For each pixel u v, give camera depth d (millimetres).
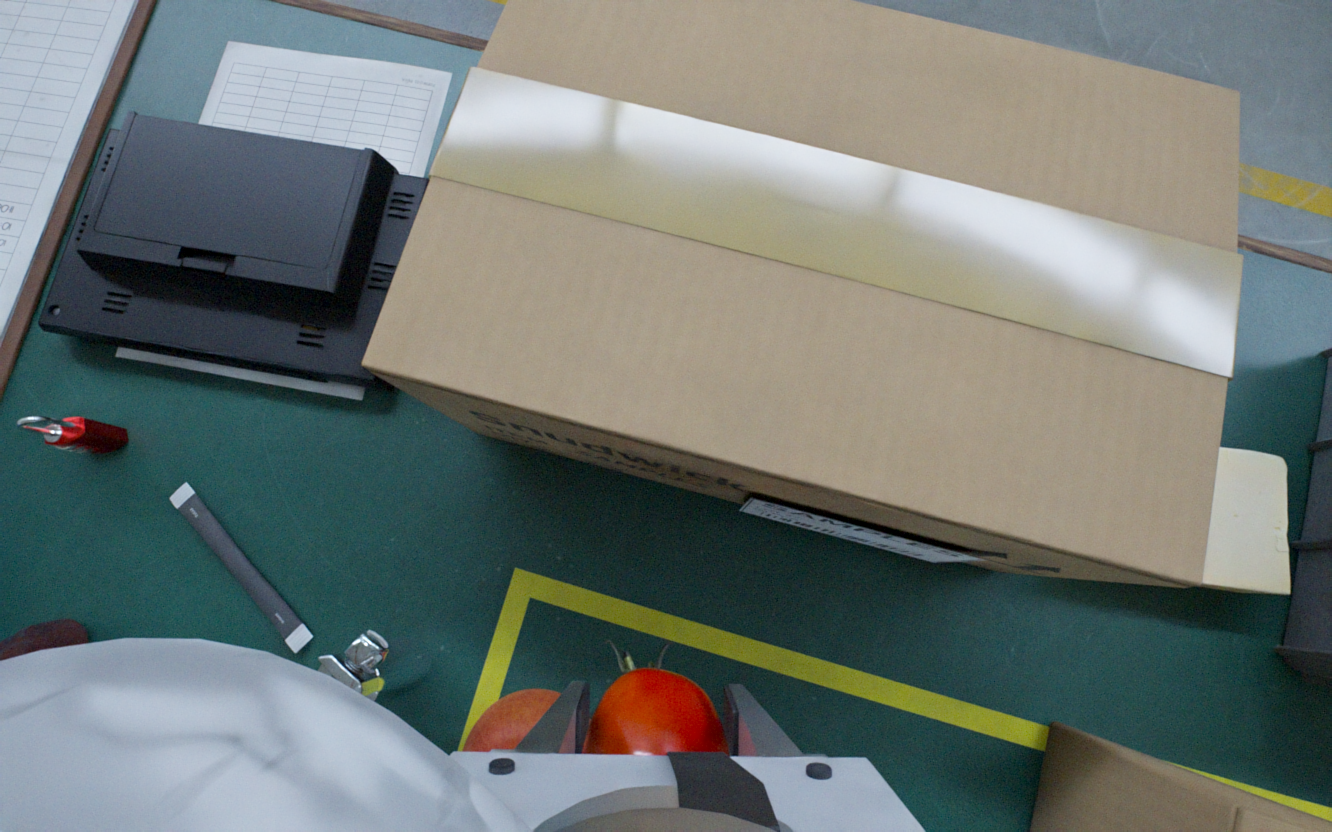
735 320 245
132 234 359
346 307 367
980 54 270
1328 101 1270
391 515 370
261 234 360
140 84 427
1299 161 1243
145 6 436
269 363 366
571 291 247
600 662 354
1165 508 231
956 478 234
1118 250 250
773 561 364
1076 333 243
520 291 247
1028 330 244
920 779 341
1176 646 354
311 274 356
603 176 256
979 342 243
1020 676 351
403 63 429
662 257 250
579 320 245
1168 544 229
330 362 367
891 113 264
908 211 253
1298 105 1268
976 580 362
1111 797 289
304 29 435
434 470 375
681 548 366
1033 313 245
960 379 240
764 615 358
